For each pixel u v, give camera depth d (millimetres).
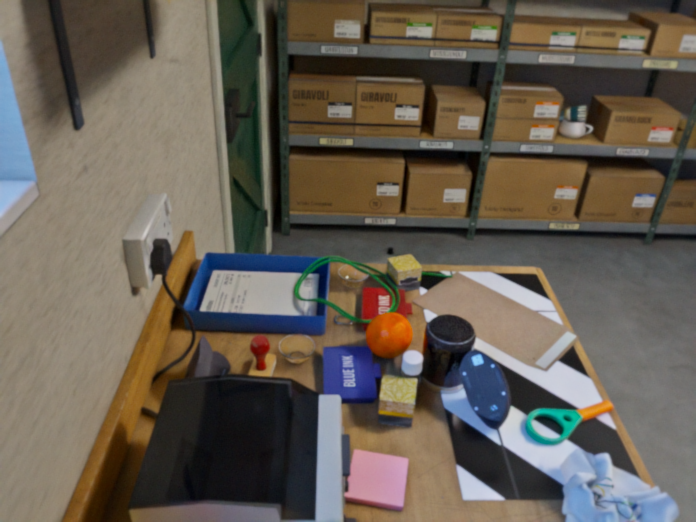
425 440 839
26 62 541
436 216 3035
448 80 3114
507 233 3176
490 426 839
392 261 1142
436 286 1160
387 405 839
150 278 857
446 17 2500
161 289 1005
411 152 3336
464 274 1203
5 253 515
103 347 756
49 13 582
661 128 2797
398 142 2797
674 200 3004
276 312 1050
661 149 2834
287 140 2780
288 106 2716
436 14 2494
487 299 1130
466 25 2519
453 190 2961
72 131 646
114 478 751
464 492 765
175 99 1083
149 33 899
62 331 634
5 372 519
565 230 3231
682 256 3044
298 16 2489
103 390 758
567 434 838
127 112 824
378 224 3042
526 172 2911
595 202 3001
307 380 932
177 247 1121
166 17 1005
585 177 2979
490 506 751
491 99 2686
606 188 2958
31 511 569
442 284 1167
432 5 2685
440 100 2714
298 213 3004
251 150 2359
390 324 943
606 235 3202
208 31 1344
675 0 2883
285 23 2491
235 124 1616
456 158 3082
